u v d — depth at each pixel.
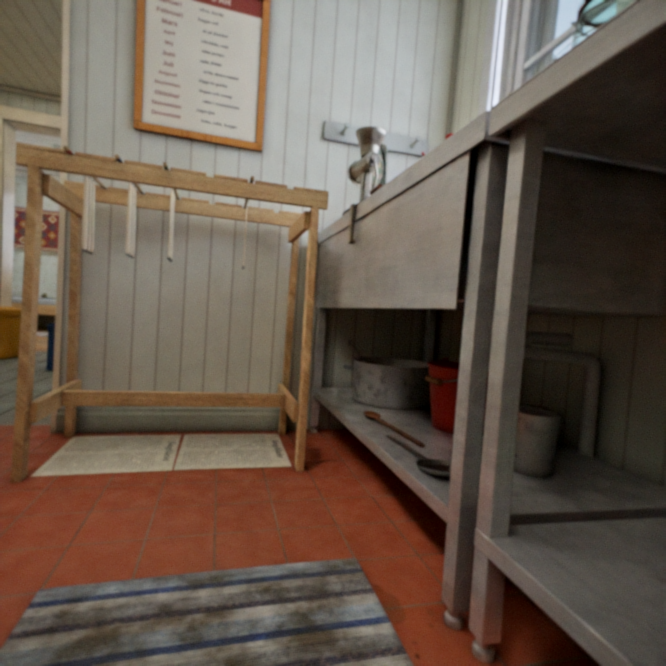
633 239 0.824
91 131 1.623
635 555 0.653
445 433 1.262
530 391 1.403
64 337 1.641
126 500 1.127
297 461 1.405
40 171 1.211
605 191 0.797
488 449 0.675
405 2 1.906
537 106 0.574
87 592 0.765
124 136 1.652
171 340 1.740
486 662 0.678
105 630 0.682
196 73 1.693
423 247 0.875
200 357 1.774
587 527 0.730
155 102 1.661
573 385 1.240
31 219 1.193
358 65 1.870
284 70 1.790
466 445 0.724
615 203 0.805
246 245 1.794
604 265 0.814
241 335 1.811
